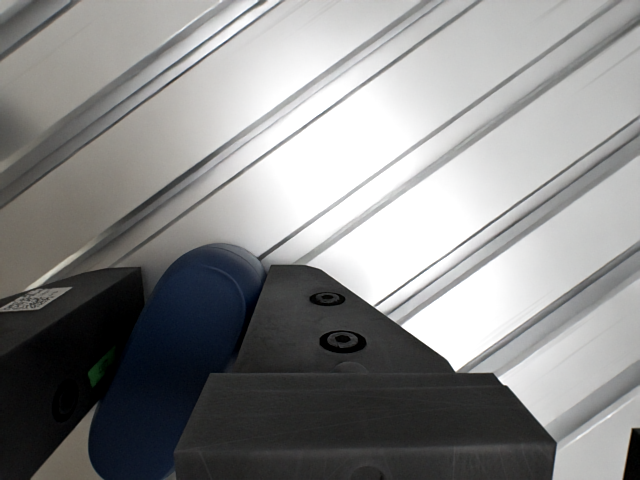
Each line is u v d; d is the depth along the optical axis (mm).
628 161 125
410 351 64
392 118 121
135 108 119
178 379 90
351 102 120
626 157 126
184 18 116
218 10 118
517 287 127
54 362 77
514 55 121
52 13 124
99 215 120
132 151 119
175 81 118
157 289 89
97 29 116
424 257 125
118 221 121
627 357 131
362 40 119
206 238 122
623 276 132
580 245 127
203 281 88
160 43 117
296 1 117
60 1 122
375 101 121
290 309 82
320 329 73
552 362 130
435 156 135
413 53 120
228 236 122
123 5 115
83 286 99
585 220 126
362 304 85
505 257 126
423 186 123
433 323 127
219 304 89
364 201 135
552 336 130
